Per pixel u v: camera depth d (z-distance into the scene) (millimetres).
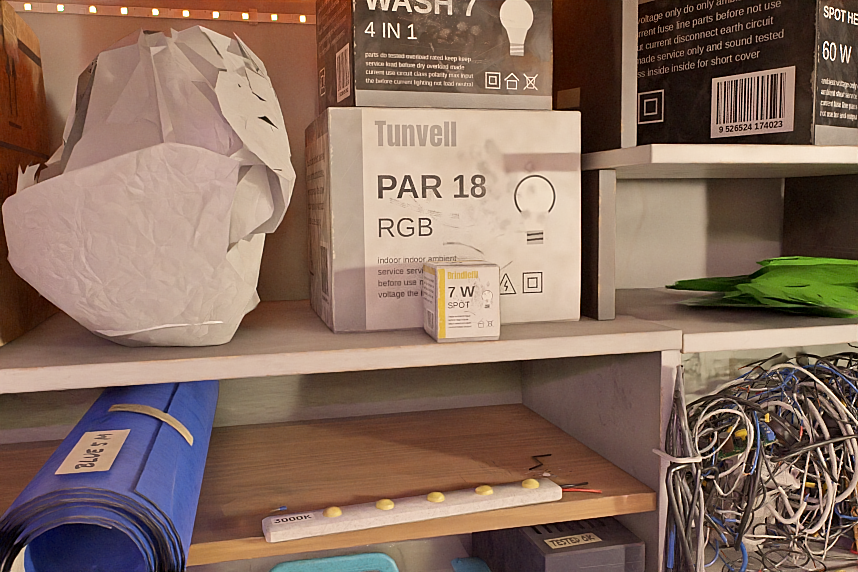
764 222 1140
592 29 784
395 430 936
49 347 663
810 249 1080
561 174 752
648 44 872
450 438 901
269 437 914
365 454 847
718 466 1080
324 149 720
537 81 770
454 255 733
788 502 1025
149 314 600
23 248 573
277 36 950
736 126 794
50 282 574
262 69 622
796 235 1105
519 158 740
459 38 741
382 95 723
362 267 712
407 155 713
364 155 704
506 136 734
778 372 1039
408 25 724
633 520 774
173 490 511
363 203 707
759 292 725
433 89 738
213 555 632
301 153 970
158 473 513
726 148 674
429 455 841
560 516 705
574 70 827
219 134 564
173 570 469
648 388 736
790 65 746
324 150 720
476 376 1040
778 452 1033
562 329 721
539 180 747
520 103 766
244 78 592
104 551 568
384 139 707
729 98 799
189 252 567
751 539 1007
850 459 1061
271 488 749
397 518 657
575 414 895
